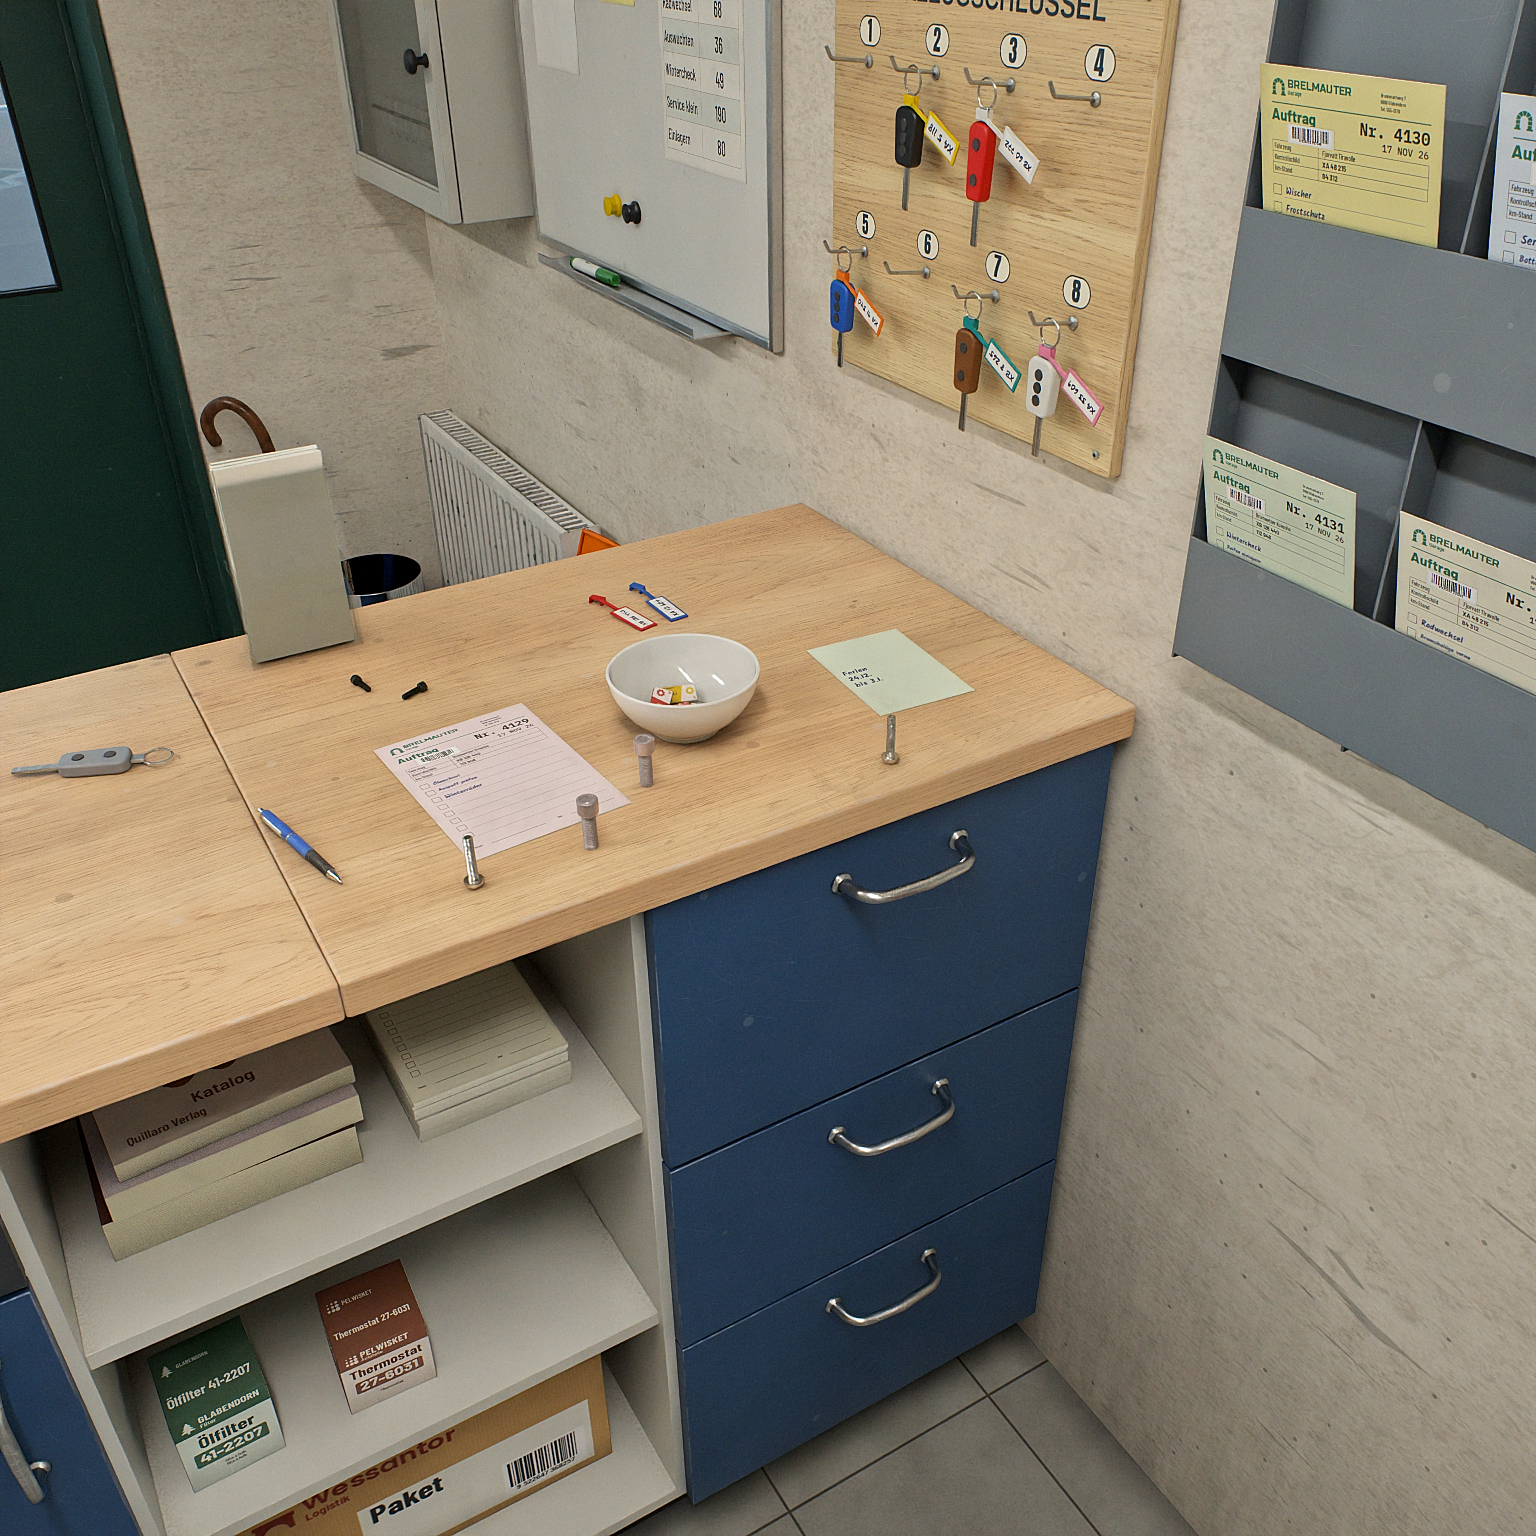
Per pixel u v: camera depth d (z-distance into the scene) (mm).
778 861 1190
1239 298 1071
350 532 2962
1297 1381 1441
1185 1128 1482
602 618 1508
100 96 2440
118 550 2987
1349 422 1057
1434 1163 1198
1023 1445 1783
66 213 2660
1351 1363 1362
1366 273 972
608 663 1295
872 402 1601
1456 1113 1162
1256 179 1040
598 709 1345
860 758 1266
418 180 2307
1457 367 934
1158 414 1228
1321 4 981
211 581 3010
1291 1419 1467
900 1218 1560
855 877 1265
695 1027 1248
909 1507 1718
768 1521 1705
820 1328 1581
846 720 1322
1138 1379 1702
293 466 1349
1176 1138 1501
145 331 2793
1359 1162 1275
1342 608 1071
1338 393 1059
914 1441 1789
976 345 1339
